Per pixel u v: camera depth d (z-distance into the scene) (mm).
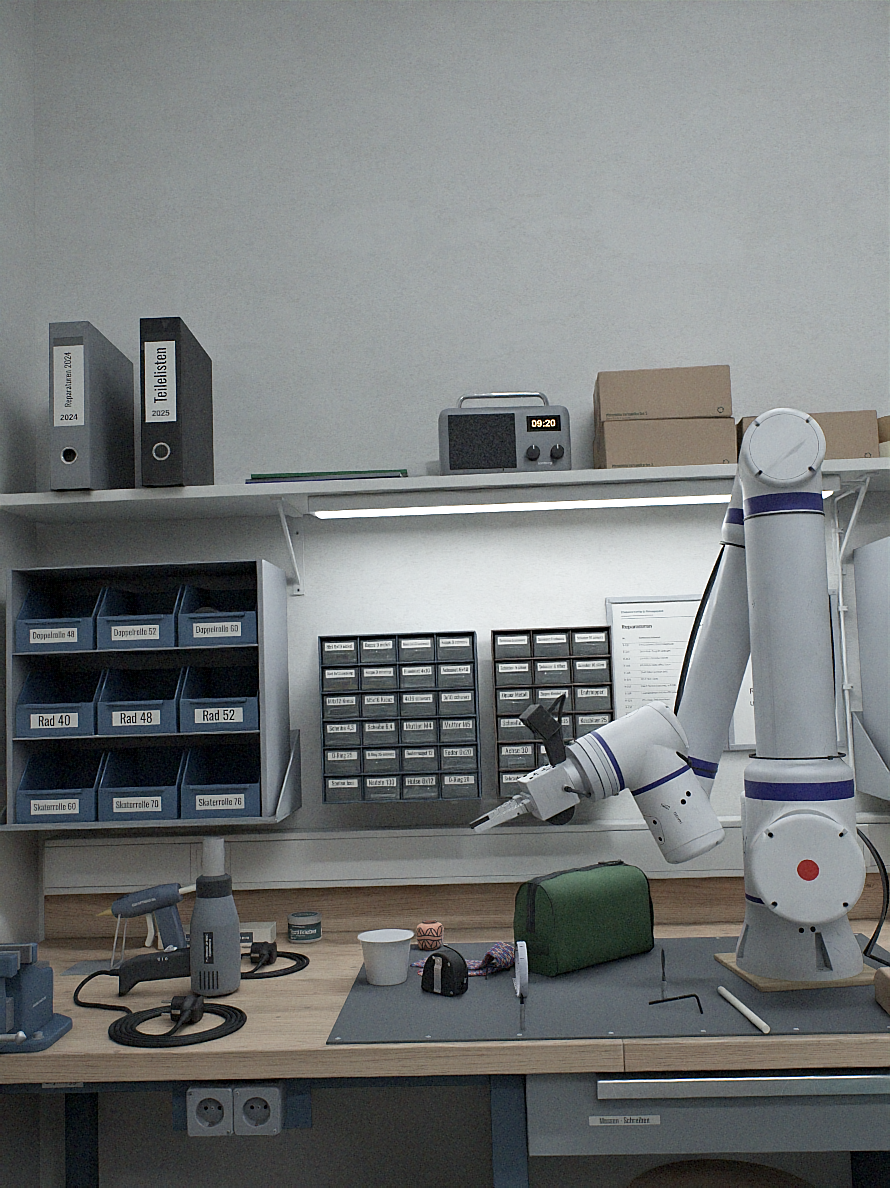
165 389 2101
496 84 2419
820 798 1604
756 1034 1536
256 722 2090
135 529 2379
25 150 2406
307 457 2375
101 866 2259
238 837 2250
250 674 2324
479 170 2406
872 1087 1508
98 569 2159
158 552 2373
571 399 2359
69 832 2336
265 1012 1726
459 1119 2257
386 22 2441
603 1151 1550
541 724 1696
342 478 2128
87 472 2095
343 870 2236
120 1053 1558
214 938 1817
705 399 2130
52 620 2114
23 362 2354
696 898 2248
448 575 2342
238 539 2368
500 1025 1608
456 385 2372
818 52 2392
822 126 2380
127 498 2119
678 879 2252
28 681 2168
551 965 1853
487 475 2092
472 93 2420
